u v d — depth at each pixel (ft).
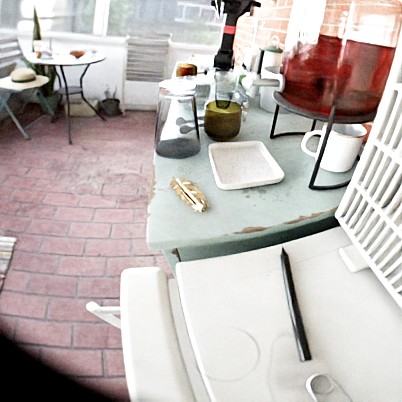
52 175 2.496
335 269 0.604
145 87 6.243
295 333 0.309
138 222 2.416
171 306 0.349
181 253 0.630
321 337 0.306
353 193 0.833
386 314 0.387
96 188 2.732
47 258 1.101
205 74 2.994
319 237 0.779
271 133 1.557
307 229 0.934
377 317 0.378
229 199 0.879
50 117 4.136
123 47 5.635
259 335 0.297
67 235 1.602
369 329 0.331
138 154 4.148
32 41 3.718
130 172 3.494
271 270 0.573
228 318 0.341
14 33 3.678
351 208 0.801
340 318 0.381
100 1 4.949
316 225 0.956
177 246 0.577
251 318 0.356
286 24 3.343
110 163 3.525
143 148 4.437
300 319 0.361
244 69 3.276
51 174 2.504
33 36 3.702
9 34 3.624
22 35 3.879
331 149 1.242
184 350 0.205
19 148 2.612
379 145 0.741
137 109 6.238
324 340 0.295
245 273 0.539
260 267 0.579
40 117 3.931
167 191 0.821
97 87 5.477
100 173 3.137
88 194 2.522
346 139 1.204
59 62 3.218
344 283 0.535
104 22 5.211
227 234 0.670
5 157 2.183
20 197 1.685
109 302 0.990
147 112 6.291
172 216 0.685
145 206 2.796
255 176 1.085
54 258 1.162
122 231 2.126
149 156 4.218
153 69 5.973
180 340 0.235
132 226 2.292
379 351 0.243
